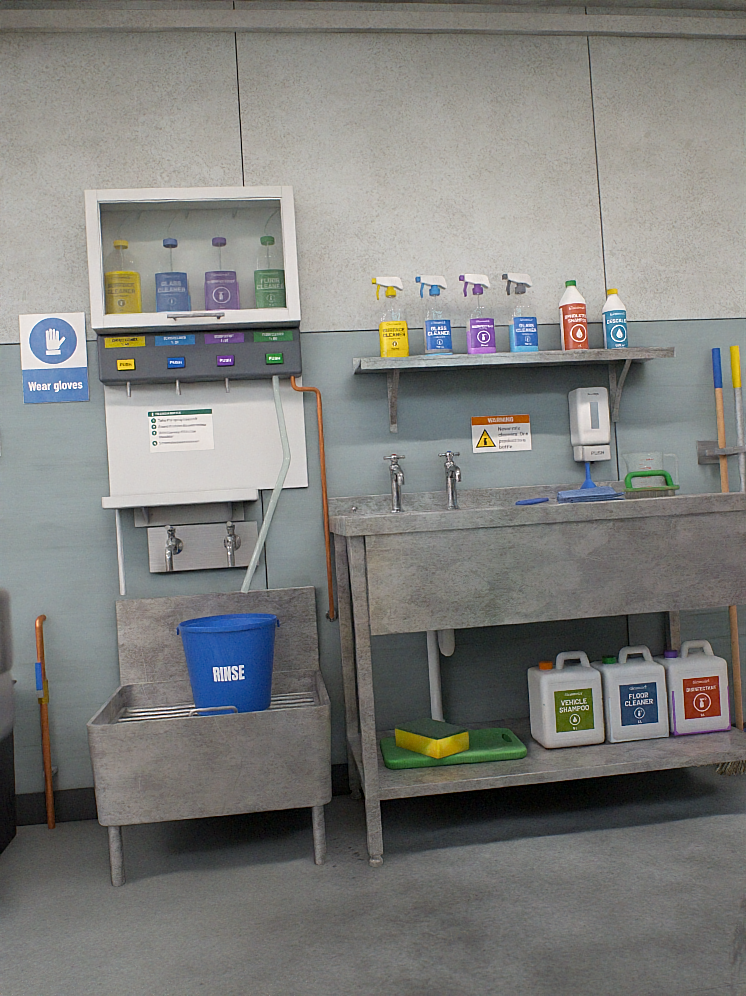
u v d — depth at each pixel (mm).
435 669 2707
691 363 2900
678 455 2888
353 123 2769
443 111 2807
